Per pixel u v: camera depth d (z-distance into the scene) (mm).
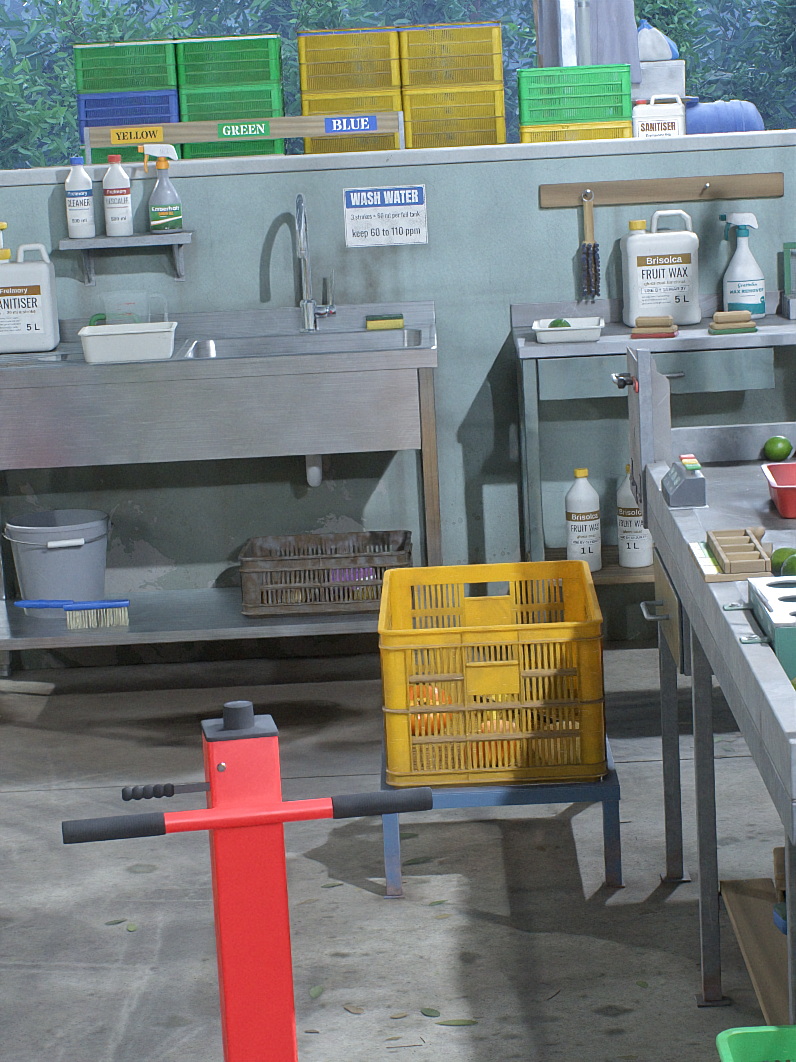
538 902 5129
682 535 4468
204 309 7094
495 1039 4449
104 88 16532
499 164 7022
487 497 7178
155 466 7169
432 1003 4628
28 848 5647
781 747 3251
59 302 7093
